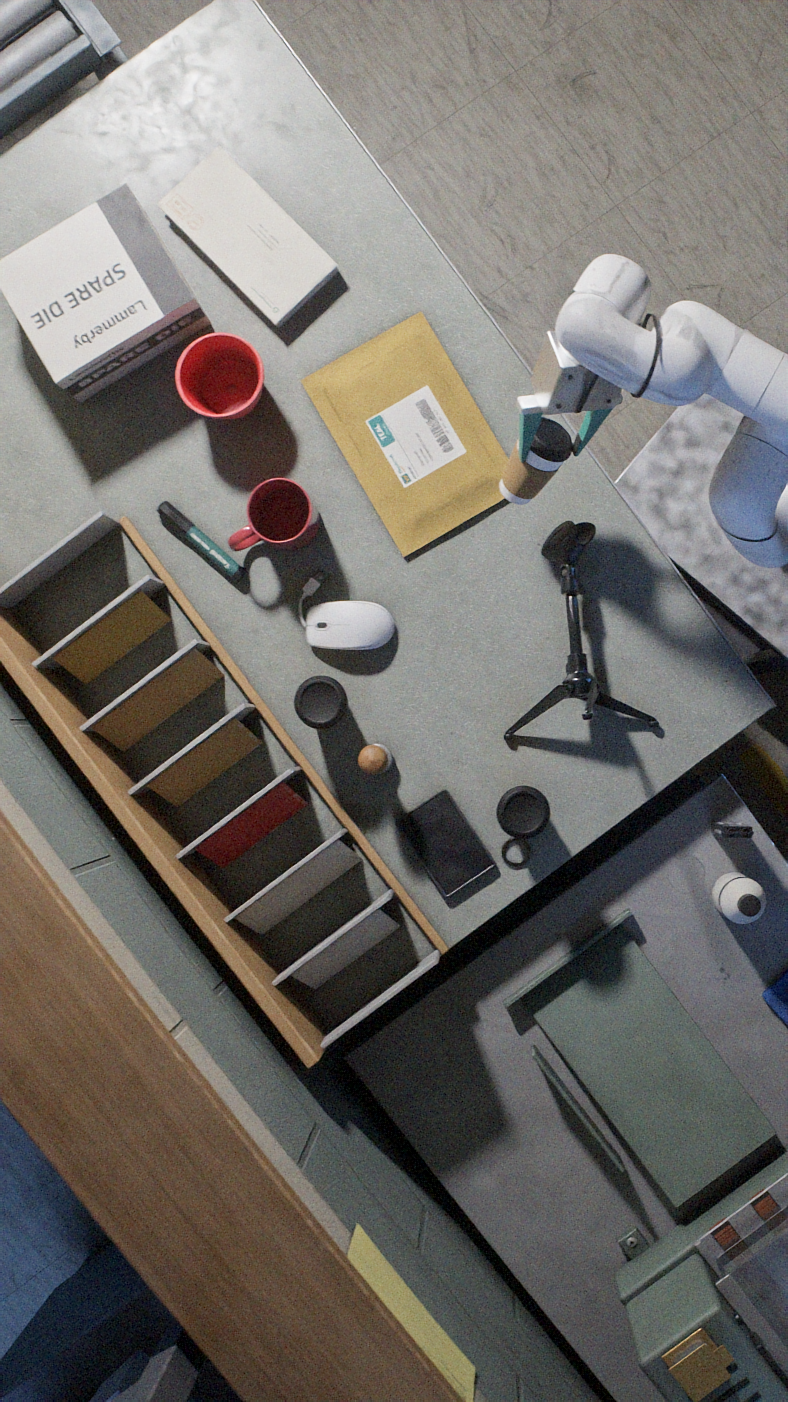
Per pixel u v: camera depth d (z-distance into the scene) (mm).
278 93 2093
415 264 2126
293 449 2129
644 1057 2256
